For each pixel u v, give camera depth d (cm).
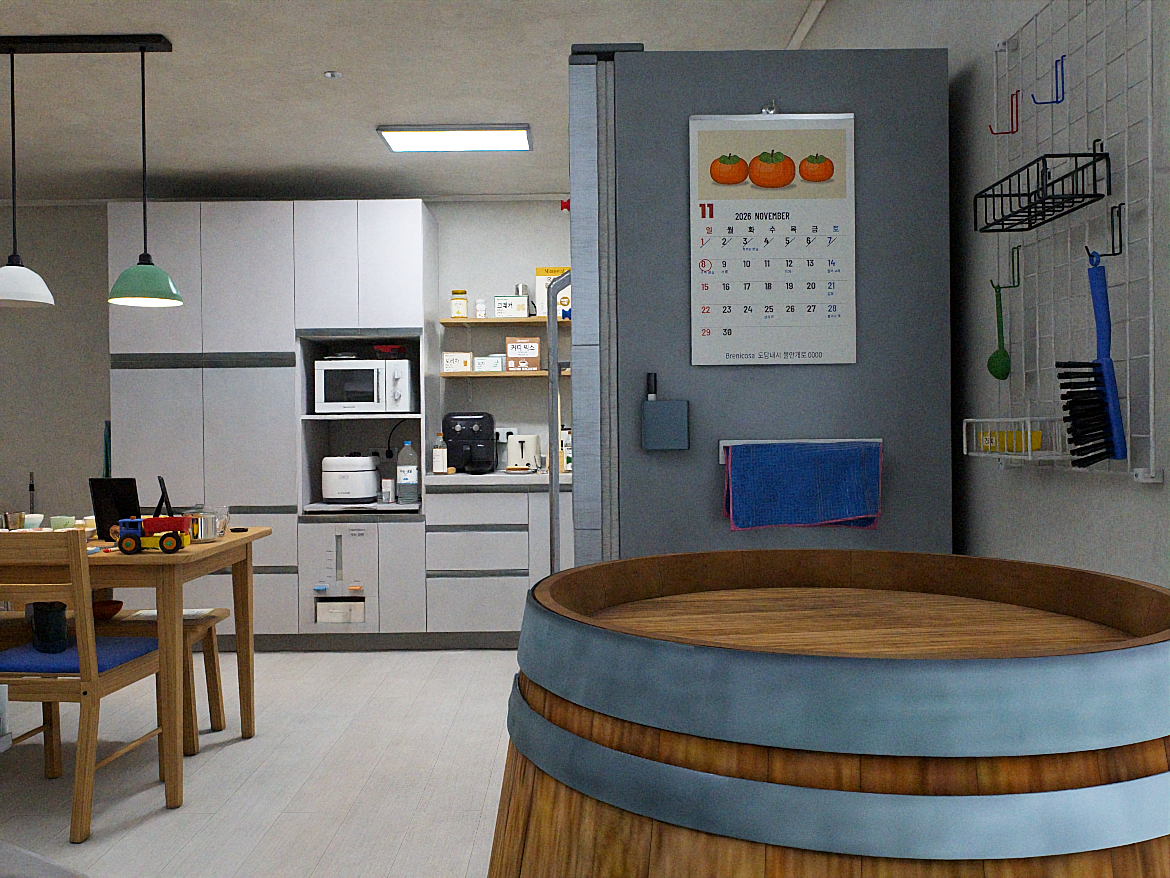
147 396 477.8
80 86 359.7
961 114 188.6
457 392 535.8
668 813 61.8
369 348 533.8
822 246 180.3
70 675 271.6
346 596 502.3
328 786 301.3
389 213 477.2
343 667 451.6
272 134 420.6
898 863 56.6
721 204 180.2
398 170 481.5
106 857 252.7
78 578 263.3
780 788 58.7
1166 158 123.4
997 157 167.4
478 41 321.9
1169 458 123.5
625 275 181.7
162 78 352.4
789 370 181.9
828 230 180.3
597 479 182.0
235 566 346.5
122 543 280.6
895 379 181.9
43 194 522.1
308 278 477.4
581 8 297.3
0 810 285.0
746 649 61.3
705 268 180.3
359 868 244.8
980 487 181.7
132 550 280.7
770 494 175.5
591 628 68.9
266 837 264.0
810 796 58.0
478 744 339.7
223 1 289.8
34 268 535.3
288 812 281.1
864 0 250.7
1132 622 83.5
